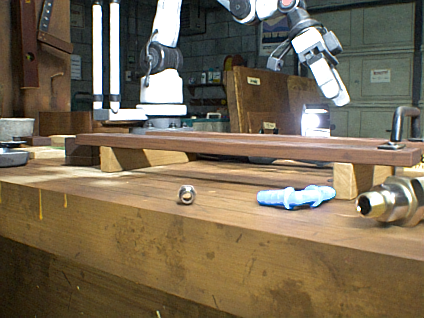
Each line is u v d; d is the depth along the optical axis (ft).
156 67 3.424
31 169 2.098
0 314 2.424
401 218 1.068
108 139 1.999
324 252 0.954
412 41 14.266
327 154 1.447
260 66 17.757
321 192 1.299
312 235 1.006
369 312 0.903
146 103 3.483
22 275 2.244
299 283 0.995
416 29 14.061
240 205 1.329
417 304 0.846
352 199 1.434
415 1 14.013
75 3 15.584
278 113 9.947
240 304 1.095
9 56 4.713
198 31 18.673
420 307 0.842
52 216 1.551
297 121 10.793
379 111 15.056
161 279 1.252
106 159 2.013
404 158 1.316
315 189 1.308
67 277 2.005
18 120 4.102
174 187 1.638
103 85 16.340
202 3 19.243
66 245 1.514
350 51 15.385
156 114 3.399
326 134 3.146
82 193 1.496
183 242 1.192
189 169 2.160
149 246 1.271
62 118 4.262
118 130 4.150
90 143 2.068
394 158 1.332
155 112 3.397
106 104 17.033
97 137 2.038
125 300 1.776
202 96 18.746
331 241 0.959
